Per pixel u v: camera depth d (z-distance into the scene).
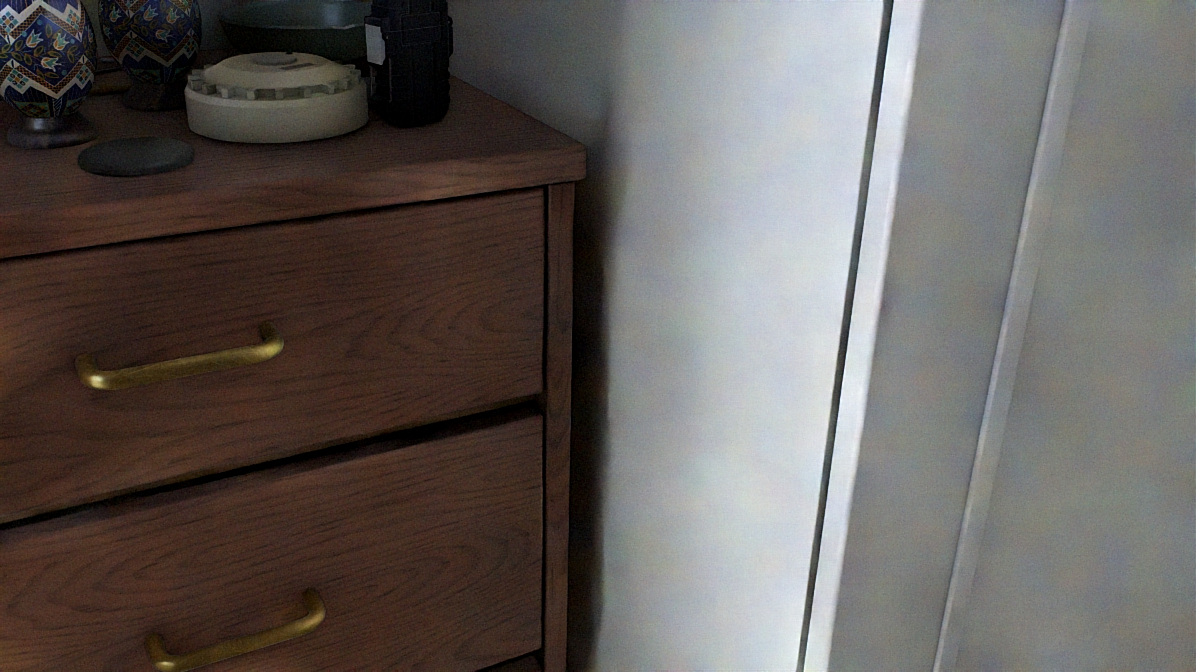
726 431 0.618
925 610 0.606
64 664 0.612
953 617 0.615
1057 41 0.484
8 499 0.562
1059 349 0.573
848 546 0.550
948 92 0.464
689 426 0.653
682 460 0.668
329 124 0.630
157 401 0.580
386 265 0.614
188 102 0.631
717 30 0.556
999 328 0.542
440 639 0.739
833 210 0.504
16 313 0.529
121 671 0.631
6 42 0.572
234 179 0.563
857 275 0.501
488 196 0.630
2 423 0.546
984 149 0.488
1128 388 0.620
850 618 0.575
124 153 0.575
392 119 0.660
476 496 0.707
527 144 0.639
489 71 0.814
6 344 0.532
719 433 0.625
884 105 0.466
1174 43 0.524
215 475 0.789
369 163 0.596
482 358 0.669
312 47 0.764
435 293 0.636
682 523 0.683
